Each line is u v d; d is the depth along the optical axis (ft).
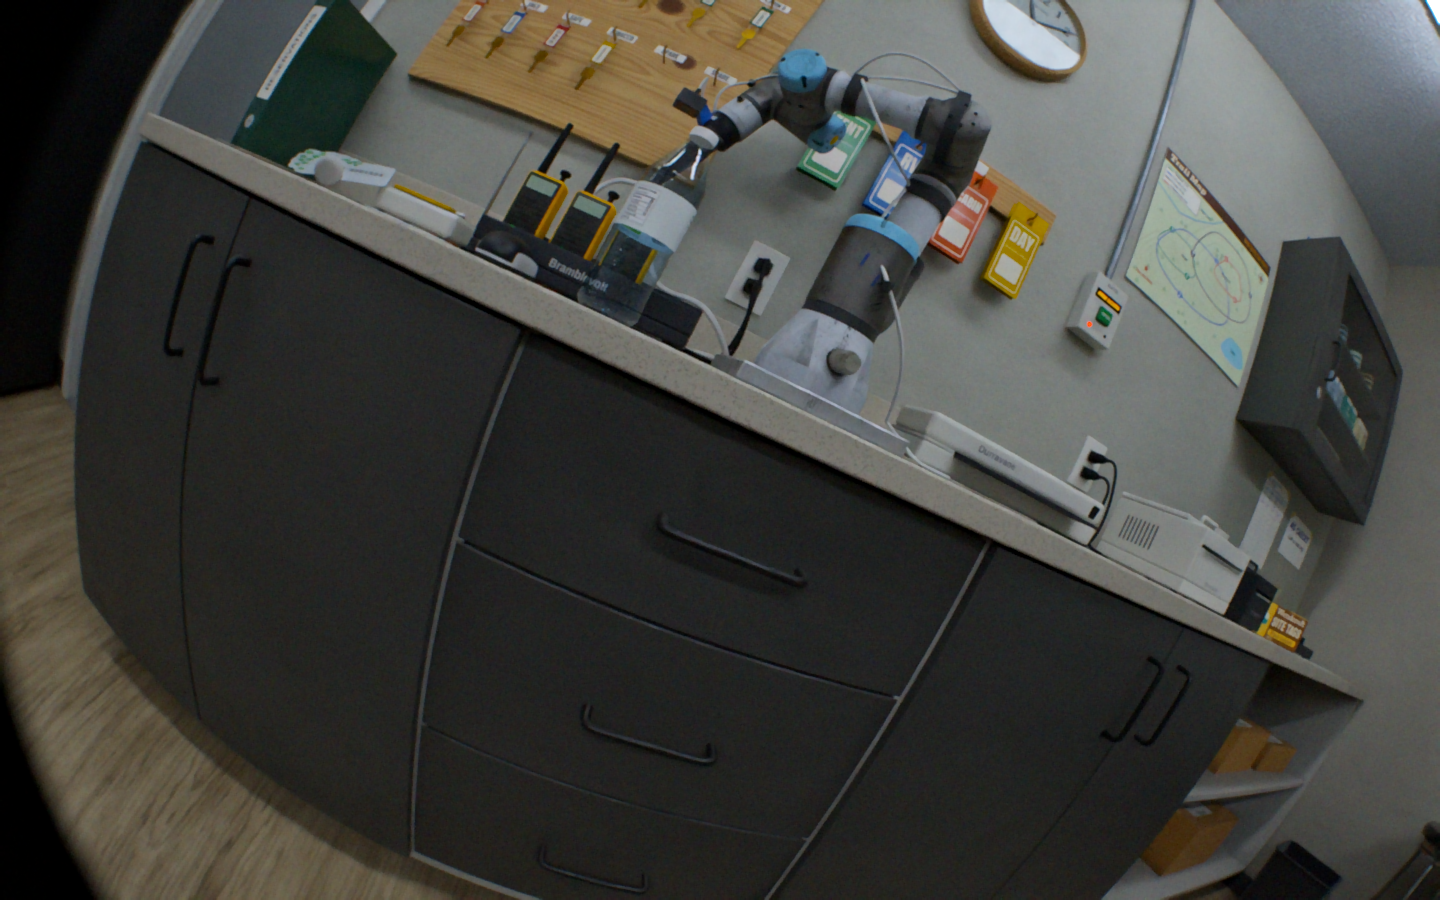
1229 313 3.971
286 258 1.008
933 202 2.203
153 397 0.824
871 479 1.639
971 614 1.849
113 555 0.731
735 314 2.937
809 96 1.970
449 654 1.428
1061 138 3.279
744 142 2.764
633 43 2.401
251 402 1.037
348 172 1.464
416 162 2.222
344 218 1.051
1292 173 4.090
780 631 1.728
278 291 1.018
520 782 1.560
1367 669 3.996
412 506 1.284
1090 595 2.000
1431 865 1.572
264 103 1.128
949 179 2.193
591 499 1.496
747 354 2.949
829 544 1.720
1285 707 4.744
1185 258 3.729
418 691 1.369
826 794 1.908
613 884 1.620
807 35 2.714
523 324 1.362
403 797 1.369
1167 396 3.899
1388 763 3.154
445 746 1.458
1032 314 3.433
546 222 1.843
